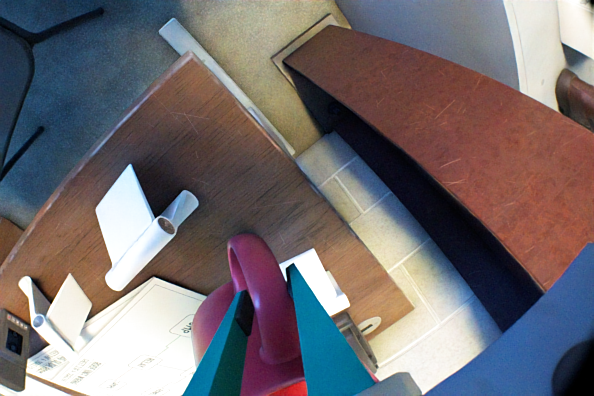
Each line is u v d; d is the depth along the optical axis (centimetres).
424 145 44.2
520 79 42.6
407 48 62.4
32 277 35.2
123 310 41.3
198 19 91.3
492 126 37.3
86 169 29.8
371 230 90.3
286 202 38.8
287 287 12.3
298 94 114.0
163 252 38.2
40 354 44.2
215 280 43.3
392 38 82.0
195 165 33.0
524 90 44.3
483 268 62.5
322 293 41.6
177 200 32.0
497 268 60.0
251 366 12.1
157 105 28.5
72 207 31.6
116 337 44.9
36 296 33.5
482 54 48.9
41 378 50.0
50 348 43.7
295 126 120.9
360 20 92.2
